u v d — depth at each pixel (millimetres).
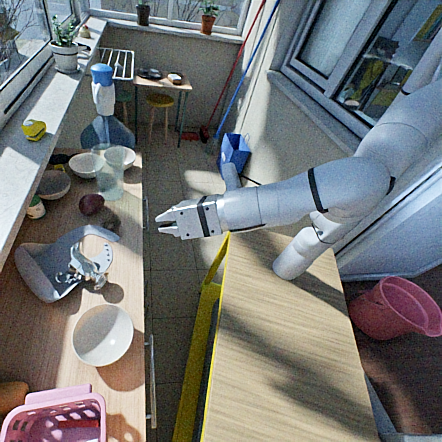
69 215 763
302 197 316
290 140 1594
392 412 1205
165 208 1985
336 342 714
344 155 1179
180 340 1311
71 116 1343
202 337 1191
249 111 2179
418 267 1685
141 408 462
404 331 1301
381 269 1635
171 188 2167
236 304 757
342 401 614
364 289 1684
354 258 1406
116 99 2230
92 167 915
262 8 1970
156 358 1239
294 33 1701
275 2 1726
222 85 2650
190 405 1003
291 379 634
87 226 740
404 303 1445
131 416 452
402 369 1351
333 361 677
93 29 1827
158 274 1566
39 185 793
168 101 2339
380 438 1124
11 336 517
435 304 1307
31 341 515
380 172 273
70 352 510
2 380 465
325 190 300
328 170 305
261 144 1964
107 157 935
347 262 1441
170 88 2141
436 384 1319
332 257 937
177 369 1217
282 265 814
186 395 1025
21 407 381
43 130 776
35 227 716
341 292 834
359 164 284
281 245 947
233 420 561
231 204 359
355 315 1485
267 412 580
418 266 1670
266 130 1890
